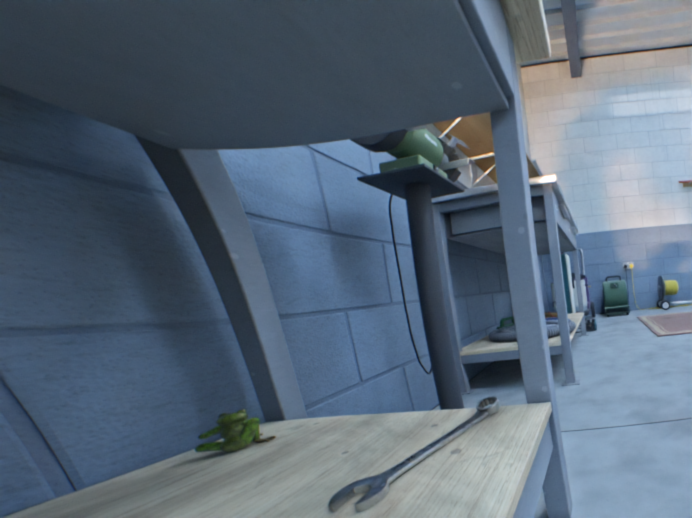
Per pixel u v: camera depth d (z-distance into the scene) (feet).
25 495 1.339
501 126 1.485
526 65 12.714
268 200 2.114
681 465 2.316
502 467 1.099
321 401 2.386
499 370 5.965
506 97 1.458
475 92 1.294
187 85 1.176
